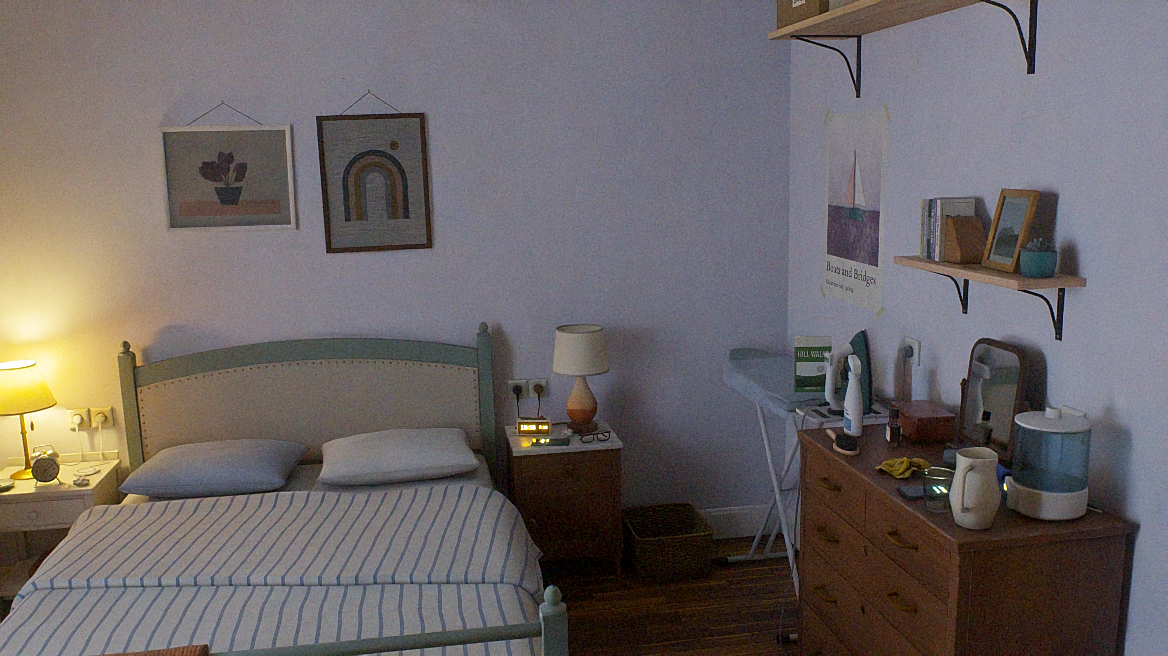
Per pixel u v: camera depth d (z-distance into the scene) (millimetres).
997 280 2337
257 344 3789
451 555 2777
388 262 3890
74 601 2579
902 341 3208
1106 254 2218
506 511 3147
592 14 3856
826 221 3755
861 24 3083
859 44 3383
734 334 4187
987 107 2654
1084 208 2285
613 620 3586
